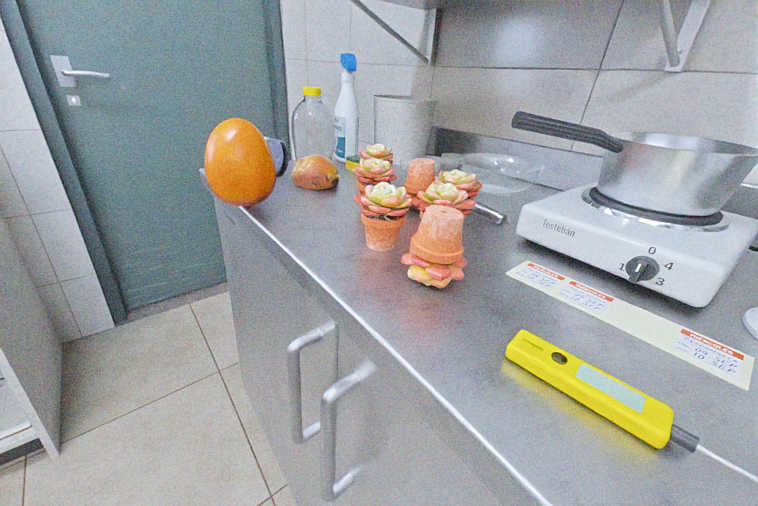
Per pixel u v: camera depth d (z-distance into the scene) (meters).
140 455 1.052
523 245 0.515
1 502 0.928
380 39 1.164
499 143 0.878
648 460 0.235
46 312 1.332
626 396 0.259
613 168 0.486
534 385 0.282
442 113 1.026
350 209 0.607
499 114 0.884
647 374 0.303
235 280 0.839
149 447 1.073
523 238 0.538
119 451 1.060
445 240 0.364
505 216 0.572
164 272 1.635
